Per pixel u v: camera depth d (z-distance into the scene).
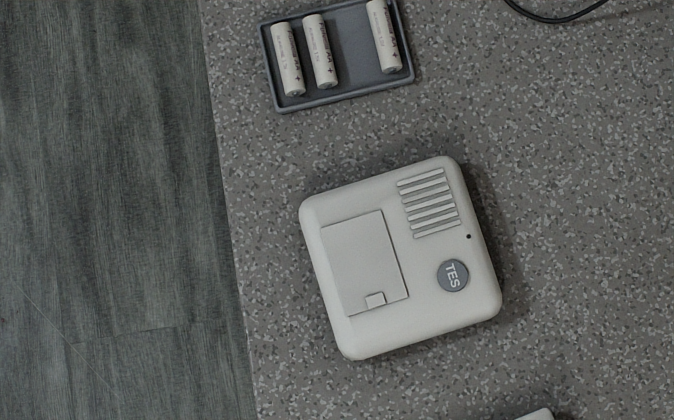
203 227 1.959
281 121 1.147
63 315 1.944
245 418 1.905
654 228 1.116
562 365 1.098
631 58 1.144
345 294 1.082
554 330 1.104
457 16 1.157
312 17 1.144
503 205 1.125
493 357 1.102
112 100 2.001
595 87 1.140
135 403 1.916
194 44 2.012
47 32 2.026
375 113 1.145
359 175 1.135
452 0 1.160
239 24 1.165
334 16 1.159
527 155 1.132
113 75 2.009
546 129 1.135
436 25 1.157
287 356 1.109
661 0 1.152
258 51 1.159
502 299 1.110
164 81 2.003
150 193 1.972
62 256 1.961
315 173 1.137
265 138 1.145
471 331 1.107
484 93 1.144
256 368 1.109
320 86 1.138
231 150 1.144
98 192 1.976
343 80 1.148
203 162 1.978
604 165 1.128
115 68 2.011
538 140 1.134
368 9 1.146
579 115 1.137
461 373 1.101
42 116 2.002
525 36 1.151
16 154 1.992
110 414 1.915
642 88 1.139
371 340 1.078
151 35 2.018
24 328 1.943
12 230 1.971
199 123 1.989
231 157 1.143
